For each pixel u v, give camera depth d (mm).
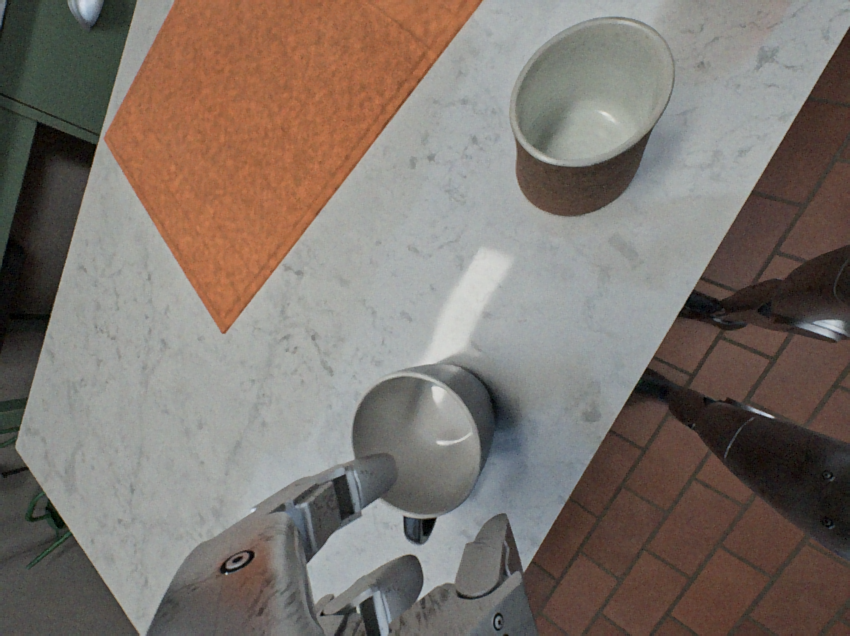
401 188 303
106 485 477
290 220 349
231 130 387
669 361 872
